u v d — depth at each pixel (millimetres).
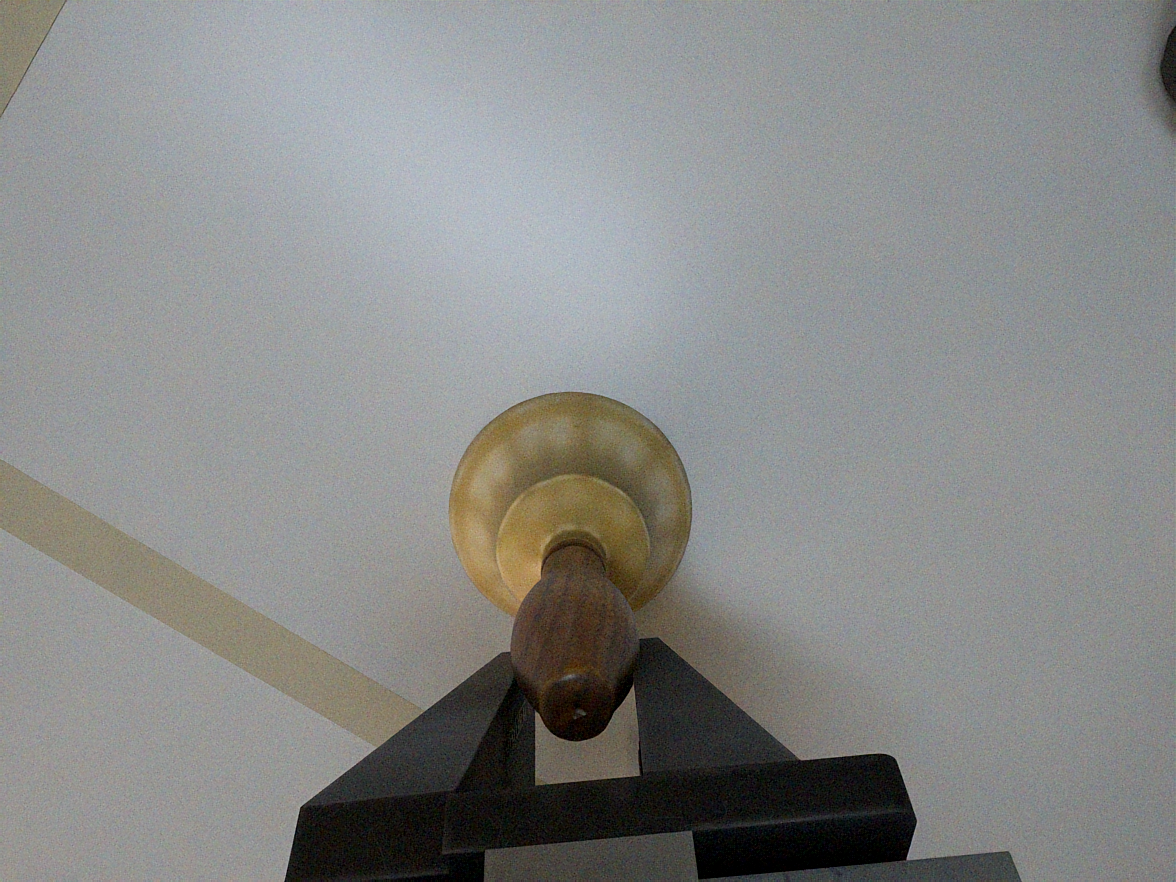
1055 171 298
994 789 329
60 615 304
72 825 315
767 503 310
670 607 313
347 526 304
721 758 111
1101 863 335
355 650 311
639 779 102
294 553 305
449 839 99
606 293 297
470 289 295
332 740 315
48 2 277
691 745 117
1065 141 297
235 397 297
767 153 293
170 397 296
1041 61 293
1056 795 330
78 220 287
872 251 299
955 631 319
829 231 298
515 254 294
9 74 279
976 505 313
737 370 303
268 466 300
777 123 292
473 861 99
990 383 307
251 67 283
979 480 312
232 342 294
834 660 319
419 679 313
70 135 283
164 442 298
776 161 294
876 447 309
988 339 305
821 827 98
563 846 97
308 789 317
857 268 300
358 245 292
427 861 102
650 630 314
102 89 282
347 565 306
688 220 295
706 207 295
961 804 329
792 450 308
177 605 305
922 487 312
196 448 298
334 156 287
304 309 294
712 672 318
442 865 101
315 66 283
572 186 292
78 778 312
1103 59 294
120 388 295
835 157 295
